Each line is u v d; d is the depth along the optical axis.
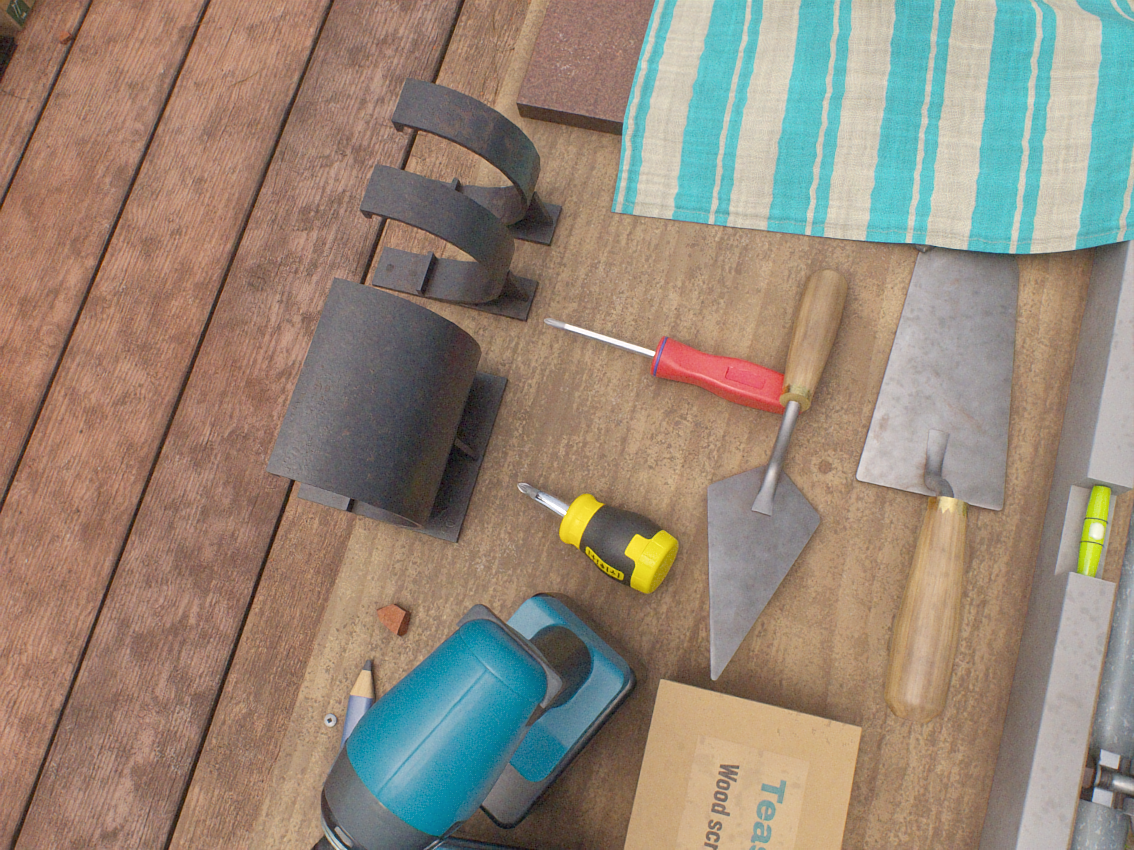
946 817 0.535
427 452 0.536
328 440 0.503
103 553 1.504
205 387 1.547
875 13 0.589
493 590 0.600
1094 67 0.578
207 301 1.583
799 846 0.474
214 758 1.405
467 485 0.613
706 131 0.632
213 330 1.569
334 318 0.516
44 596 1.500
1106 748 0.641
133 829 1.396
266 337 1.553
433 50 1.637
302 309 1.556
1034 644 0.527
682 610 0.581
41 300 1.627
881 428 0.587
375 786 0.344
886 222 0.612
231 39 1.700
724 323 0.620
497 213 0.641
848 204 0.619
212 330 1.570
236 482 1.501
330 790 0.358
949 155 0.606
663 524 0.595
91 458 1.545
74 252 1.640
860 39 0.600
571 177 0.659
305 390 0.508
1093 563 0.507
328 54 1.664
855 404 0.596
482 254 0.552
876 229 0.614
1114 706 0.647
